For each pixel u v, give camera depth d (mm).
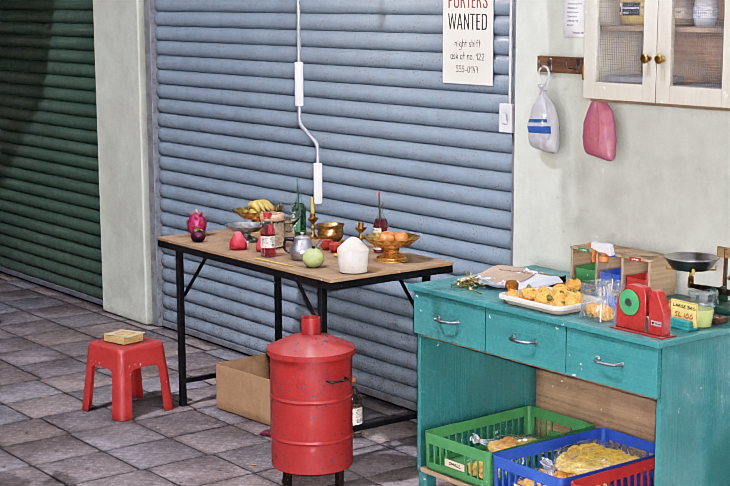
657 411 4502
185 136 7796
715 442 4671
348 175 6709
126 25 8025
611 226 5374
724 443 4699
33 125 9223
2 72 9501
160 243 6522
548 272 5552
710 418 4641
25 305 8748
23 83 9291
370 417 6399
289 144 7073
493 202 5963
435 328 5265
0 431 6223
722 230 4979
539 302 4892
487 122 5941
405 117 6347
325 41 6741
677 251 5142
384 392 6666
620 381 4584
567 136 5502
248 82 7273
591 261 5383
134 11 7941
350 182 6705
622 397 5401
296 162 7037
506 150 5876
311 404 5349
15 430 6236
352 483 5538
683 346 4519
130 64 8034
